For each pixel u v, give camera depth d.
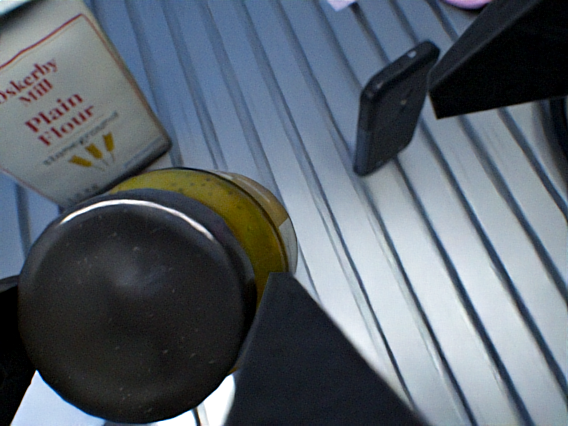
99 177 0.394
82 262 0.094
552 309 0.355
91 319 0.095
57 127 0.324
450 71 0.095
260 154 0.439
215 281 0.092
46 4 0.265
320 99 0.456
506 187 0.395
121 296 0.094
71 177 0.371
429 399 0.340
